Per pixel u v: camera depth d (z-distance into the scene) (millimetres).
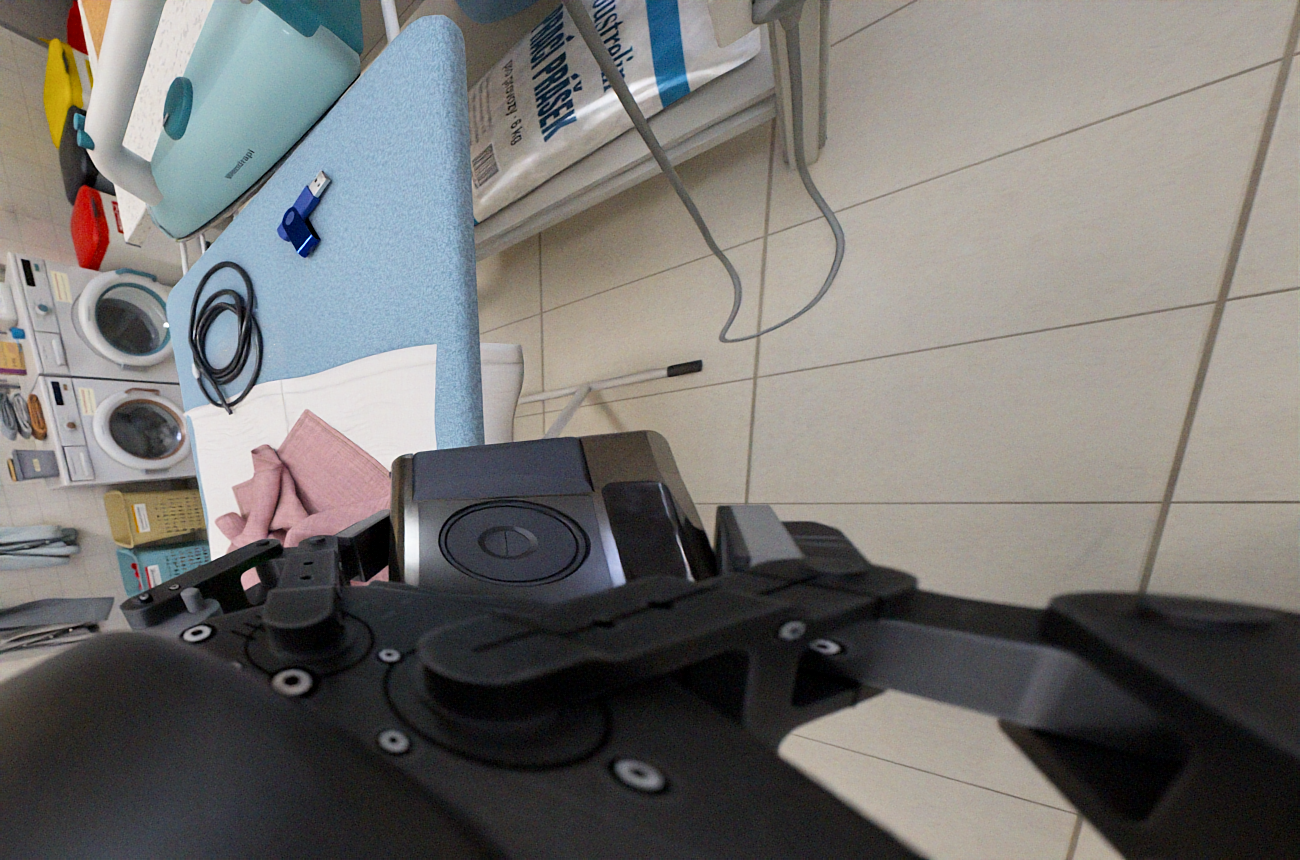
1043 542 514
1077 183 454
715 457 721
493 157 647
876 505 603
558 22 554
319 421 341
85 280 1605
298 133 298
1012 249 488
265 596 122
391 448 290
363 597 77
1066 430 488
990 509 536
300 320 334
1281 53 377
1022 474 514
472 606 66
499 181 664
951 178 507
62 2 2009
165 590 103
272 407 388
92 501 2237
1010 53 465
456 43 213
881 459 591
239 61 258
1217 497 436
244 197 368
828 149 568
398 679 52
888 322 562
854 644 51
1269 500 419
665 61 502
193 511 2212
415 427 270
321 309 314
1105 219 447
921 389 554
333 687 53
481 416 253
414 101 227
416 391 263
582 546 97
